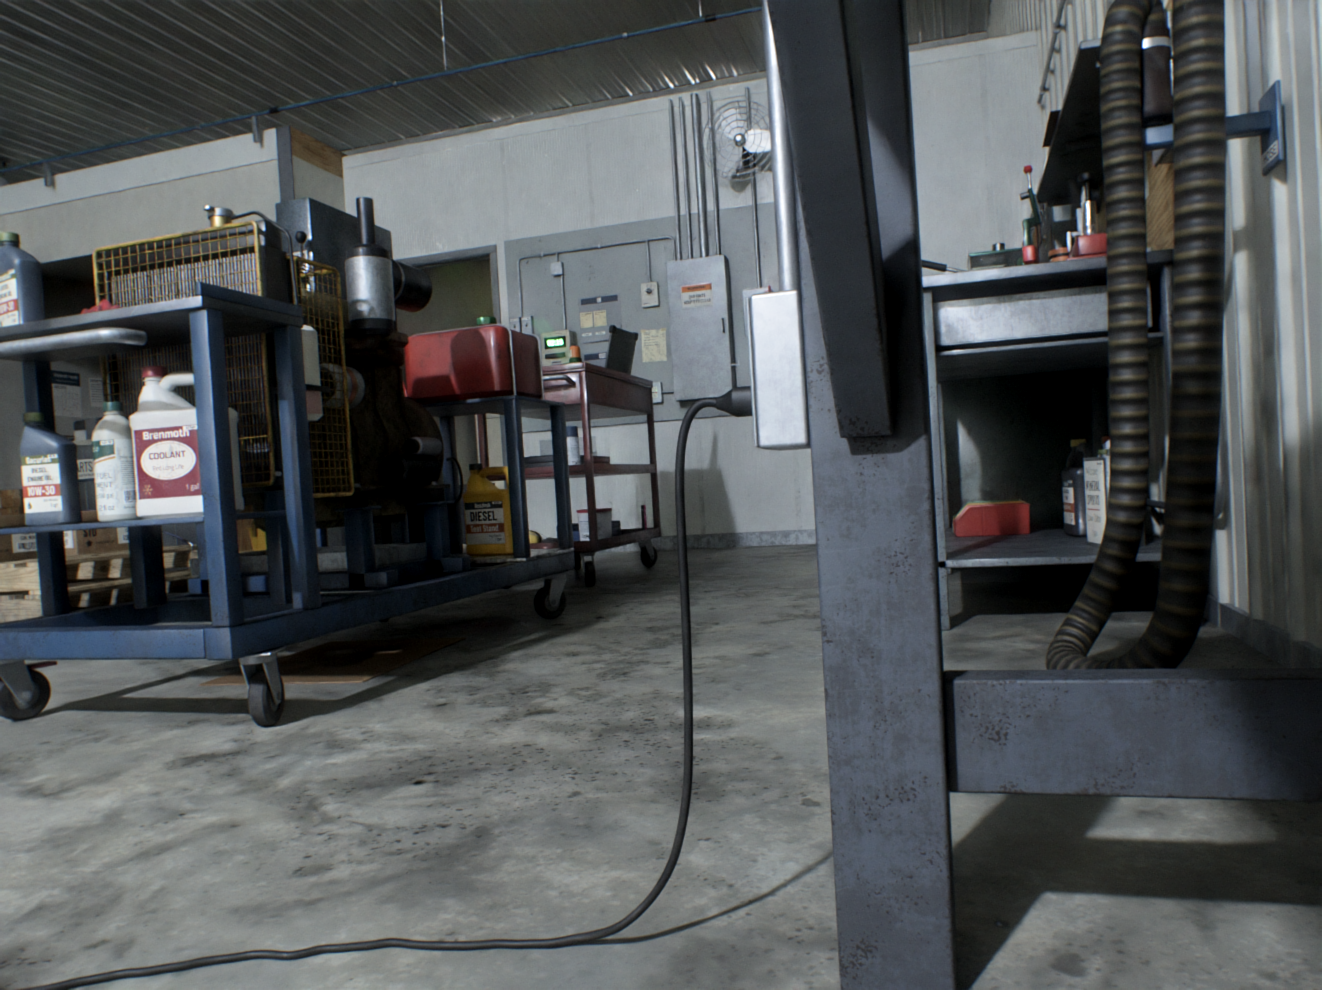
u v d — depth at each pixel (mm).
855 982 742
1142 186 1682
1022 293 2516
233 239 2001
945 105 5436
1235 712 678
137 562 2117
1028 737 720
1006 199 5369
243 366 1980
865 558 723
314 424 2251
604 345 6083
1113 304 1715
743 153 5593
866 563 723
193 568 2487
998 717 725
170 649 1714
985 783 730
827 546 731
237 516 1761
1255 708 674
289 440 1878
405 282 2514
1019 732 721
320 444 2269
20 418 8273
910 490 711
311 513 1905
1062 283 2404
